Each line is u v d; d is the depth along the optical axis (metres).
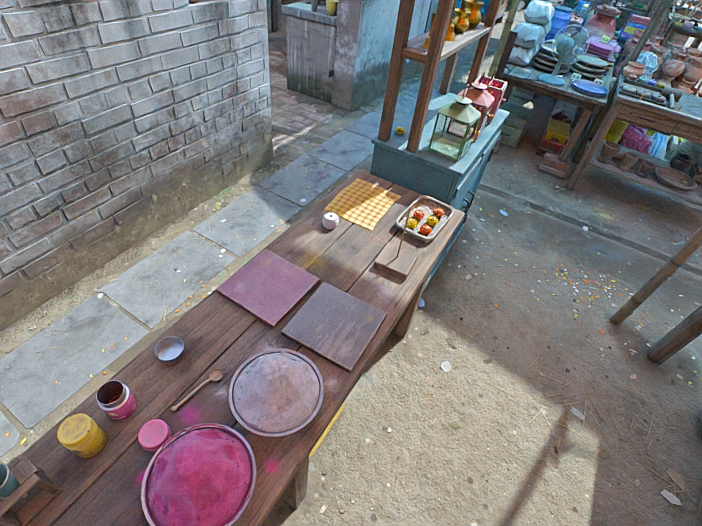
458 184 1.507
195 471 0.606
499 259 2.407
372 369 1.775
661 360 1.914
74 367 1.629
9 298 1.684
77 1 1.415
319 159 3.058
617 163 2.968
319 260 1.188
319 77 3.749
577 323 2.087
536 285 2.271
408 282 1.157
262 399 0.742
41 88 1.441
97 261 2.012
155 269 2.077
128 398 0.769
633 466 1.548
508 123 3.451
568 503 1.428
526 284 2.269
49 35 1.387
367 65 3.636
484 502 1.409
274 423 0.758
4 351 1.648
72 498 0.680
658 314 2.193
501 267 2.355
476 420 1.640
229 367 0.904
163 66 1.851
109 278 2.003
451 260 2.357
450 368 1.812
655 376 1.880
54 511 0.662
